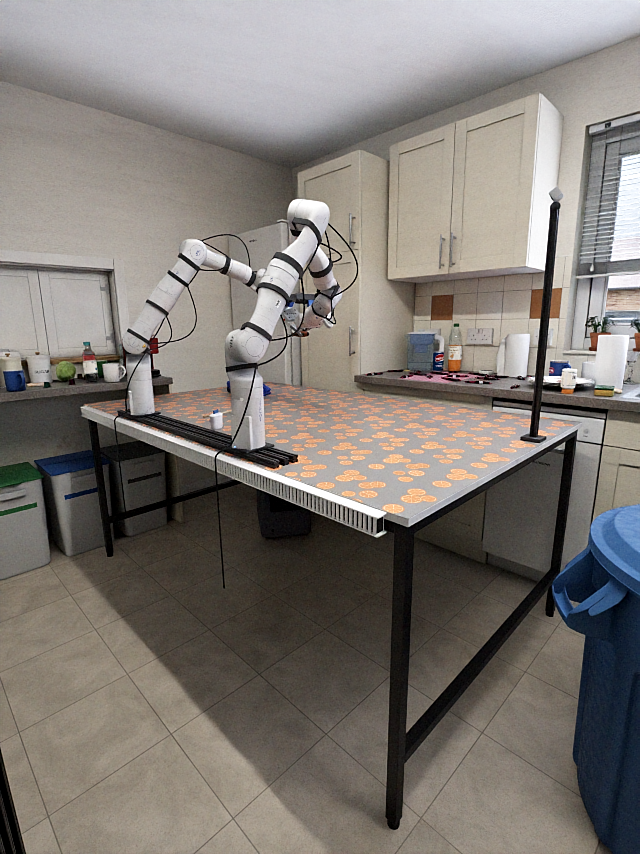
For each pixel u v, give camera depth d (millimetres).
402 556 877
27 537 2153
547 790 1122
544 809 1077
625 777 917
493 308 2478
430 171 2282
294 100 2370
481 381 2068
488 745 1250
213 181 2975
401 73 2122
